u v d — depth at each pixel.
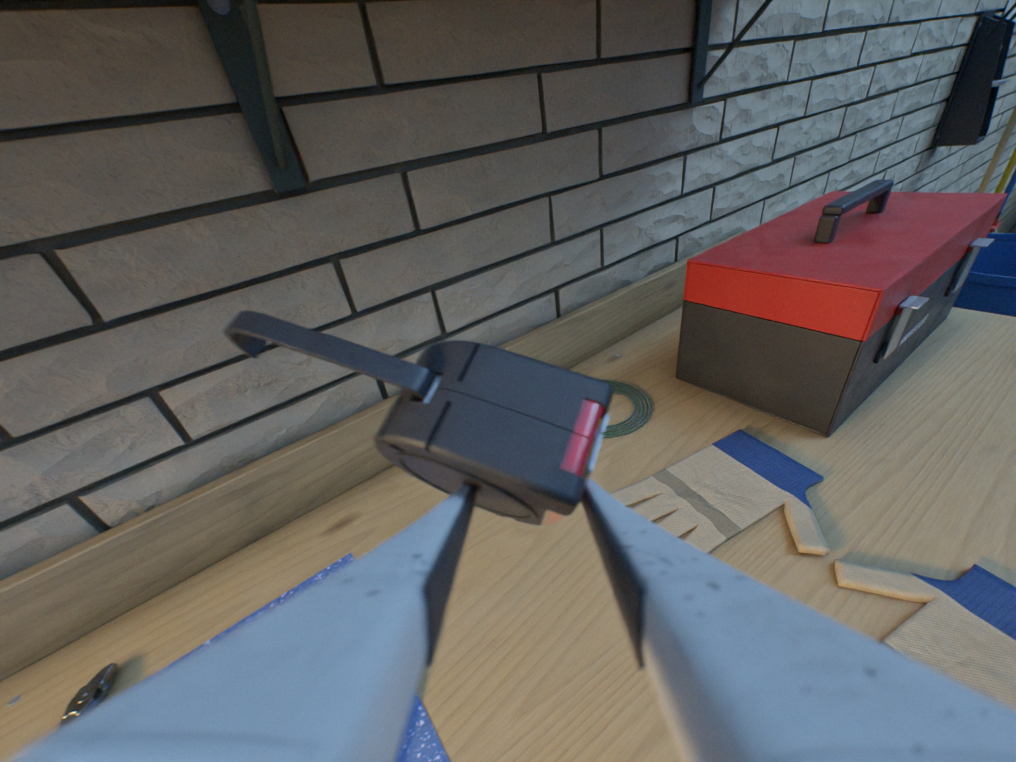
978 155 1.751
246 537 0.469
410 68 0.406
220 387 0.415
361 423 0.499
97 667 0.380
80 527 0.392
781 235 0.541
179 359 0.386
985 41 1.194
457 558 0.095
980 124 1.264
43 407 0.344
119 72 0.300
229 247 0.376
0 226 0.294
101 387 0.361
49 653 0.398
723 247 0.538
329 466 0.496
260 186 0.372
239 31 0.320
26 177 0.293
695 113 0.662
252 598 0.415
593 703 0.298
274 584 0.425
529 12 0.452
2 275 0.304
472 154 0.485
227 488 0.436
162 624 0.407
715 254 0.521
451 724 0.301
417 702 0.316
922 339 0.586
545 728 0.290
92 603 0.403
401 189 0.444
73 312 0.332
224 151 0.350
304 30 0.350
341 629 0.054
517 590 0.379
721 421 0.524
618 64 0.543
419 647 0.064
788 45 0.734
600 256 0.660
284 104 0.368
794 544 0.374
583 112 0.539
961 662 0.280
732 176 0.802
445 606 0.080
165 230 0.347
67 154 0.300
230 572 0.447
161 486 0.418
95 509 0.393
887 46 0.941
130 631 0.406
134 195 0.328
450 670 0.331
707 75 0.610
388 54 0.391
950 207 0.530
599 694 0.302
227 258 0.378
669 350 0.687
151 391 0.392
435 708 0.311
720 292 0.503
